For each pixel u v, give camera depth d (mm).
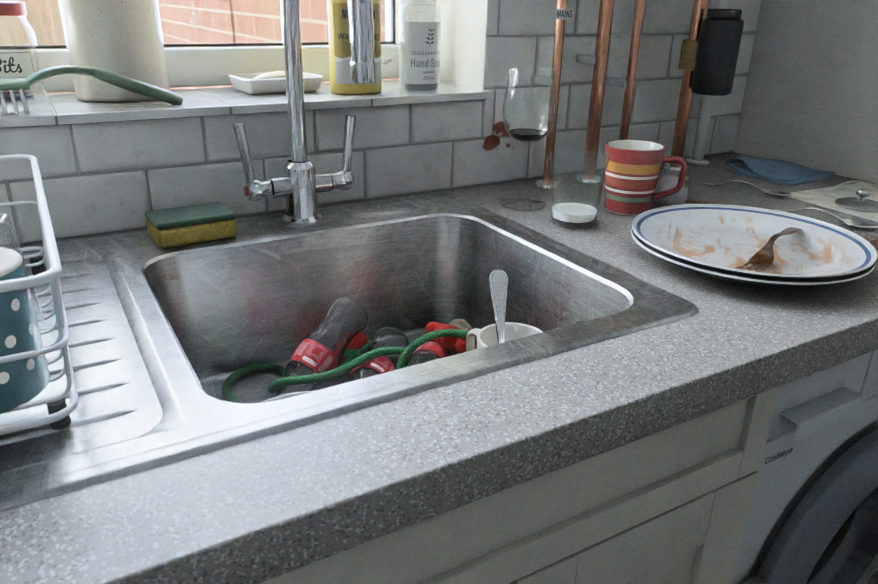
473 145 1119
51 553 385
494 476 490
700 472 705
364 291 966
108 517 412
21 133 805
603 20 1092
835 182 1215
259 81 977
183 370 568
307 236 901
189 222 836
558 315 843
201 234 849
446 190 1119
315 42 1134
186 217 844
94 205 870
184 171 909
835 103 1249
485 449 480
